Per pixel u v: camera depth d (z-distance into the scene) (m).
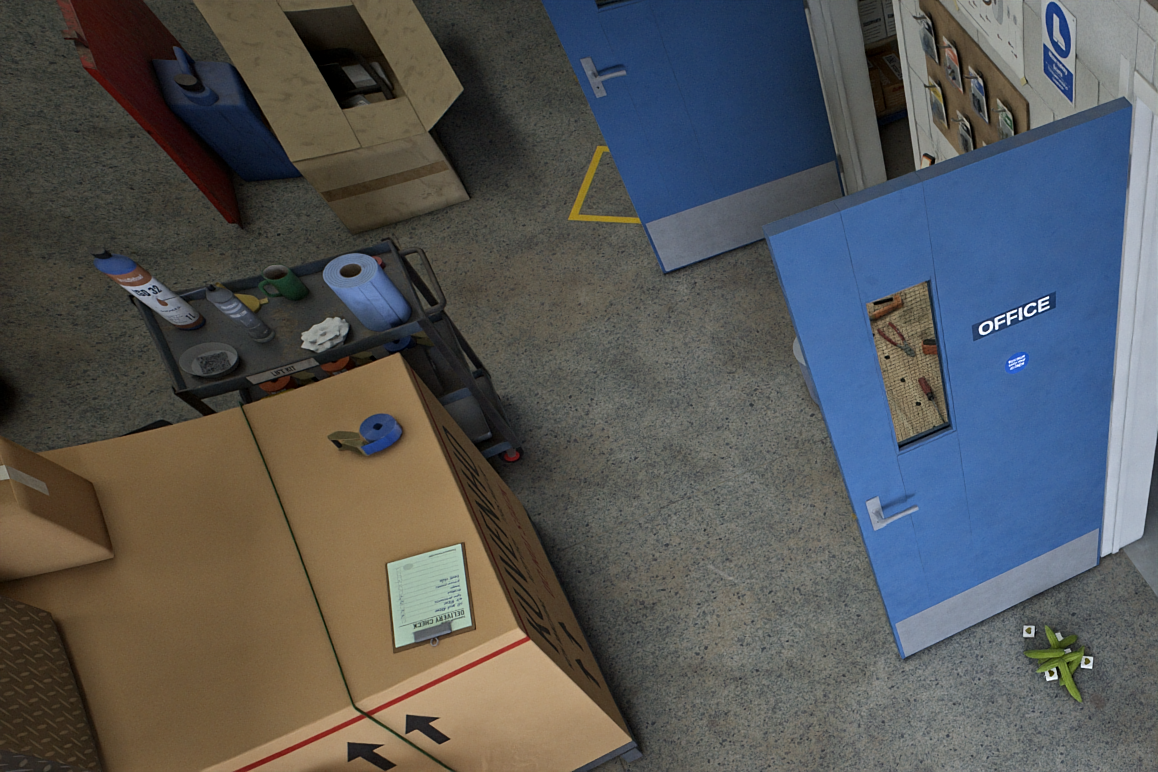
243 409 3.287
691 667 4.028
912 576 3.591
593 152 5.377
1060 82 2.729
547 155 5.359
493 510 3.532
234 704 2.827
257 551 3.051
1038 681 4.029
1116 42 2.413
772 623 4.125
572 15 3.906
